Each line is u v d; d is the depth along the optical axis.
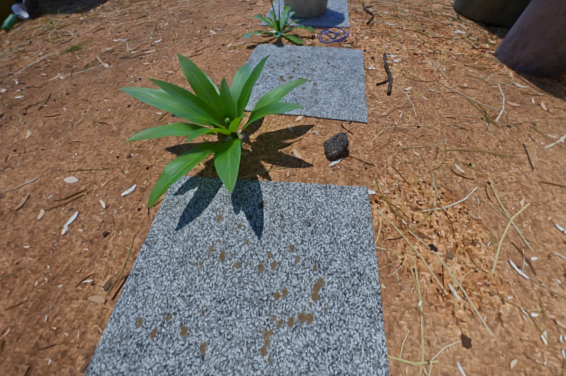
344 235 0.262
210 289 0.231
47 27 0.789
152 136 0.245
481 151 0.336
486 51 0.539
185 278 0.238
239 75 0.345
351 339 0.201
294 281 0.234
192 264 0.247
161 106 0.290
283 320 0.212
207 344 0.202
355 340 0.200
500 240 0.253
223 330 0.209
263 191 0.302
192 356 0.197
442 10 0.731
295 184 0.307
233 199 0.296
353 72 0.479
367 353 0.194
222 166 0.222
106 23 0.772
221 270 0.242
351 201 0.288
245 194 0.300
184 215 0.284
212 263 0.247
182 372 0.190
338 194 0.295
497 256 0.241
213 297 0.226
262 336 0.205
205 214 0.284
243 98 0.302
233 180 0.209
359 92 0.432
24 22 0.853
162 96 0.299
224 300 0.224
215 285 0.233
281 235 0.264
